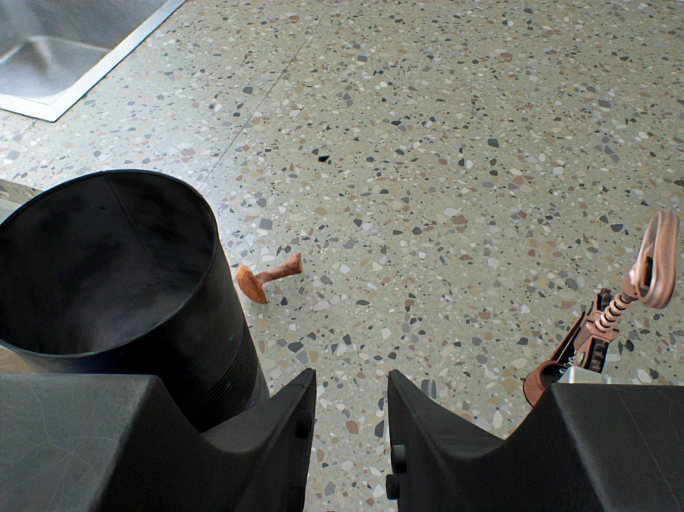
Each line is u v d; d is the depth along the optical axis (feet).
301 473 0.399
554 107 1.949
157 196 0.856
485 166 1.756
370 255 1.526
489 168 1.749
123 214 0.889
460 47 2.207
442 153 1.798
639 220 1.601
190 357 0.746
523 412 1.233
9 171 1.758
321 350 1.337
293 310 1.412
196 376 0.787
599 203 1.646
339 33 2.285
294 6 2.433
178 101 1.992
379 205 1.649
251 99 1.996
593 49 2.186
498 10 2.393
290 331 1.372
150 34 2.287
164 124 1.907
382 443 1.191
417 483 0.314
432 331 1.369
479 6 2.417
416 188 1.695
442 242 1.554
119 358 0.650
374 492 1.128
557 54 2.166
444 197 1.668
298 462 0.377
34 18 3.302
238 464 0.214
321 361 1.318
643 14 2.354
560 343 1.231
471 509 0.200
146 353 0.668
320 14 2.386
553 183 1.703
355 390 1.270
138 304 1.081
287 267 1.401
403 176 1.730
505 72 2.091
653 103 1.957
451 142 1.833
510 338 1.354
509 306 1.414
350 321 1.389
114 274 0.983
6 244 0.757
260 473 0.243
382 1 2.455
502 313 1.401
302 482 0.408
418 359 1.320
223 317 0.789
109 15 3.084
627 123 1.887
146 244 0.962
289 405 0.345
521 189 1.687
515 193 1.677
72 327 0.939
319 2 2.455
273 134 1.868
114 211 0.878
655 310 1.403
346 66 2.128
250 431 0.286
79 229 0.866
